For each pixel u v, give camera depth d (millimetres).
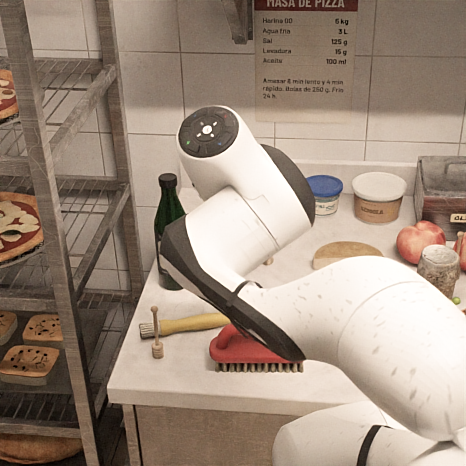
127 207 1908
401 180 1722
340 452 874
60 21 1711
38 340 1873
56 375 1809
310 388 1296
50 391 1765
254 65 1713
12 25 1188
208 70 1732
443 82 1685
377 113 1741
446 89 1693
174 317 1462
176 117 1804
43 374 1770
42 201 1359
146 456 1455
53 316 1944
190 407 1313
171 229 871
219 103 1772
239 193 865
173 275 876
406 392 605
